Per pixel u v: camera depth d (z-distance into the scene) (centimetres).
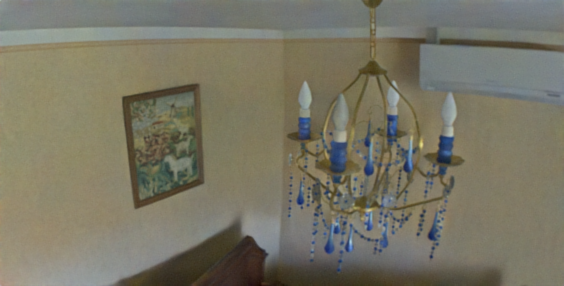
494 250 185.4
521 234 170.4
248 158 292.5
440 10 116.0
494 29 174.2
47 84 184.4
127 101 212.9
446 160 65.3
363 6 120.3
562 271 145.0
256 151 297.8
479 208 193.9
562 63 132.1
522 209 170.2
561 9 73.1
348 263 280.1
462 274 203.7
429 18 149.9
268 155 308.8
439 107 210.9
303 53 290.2
